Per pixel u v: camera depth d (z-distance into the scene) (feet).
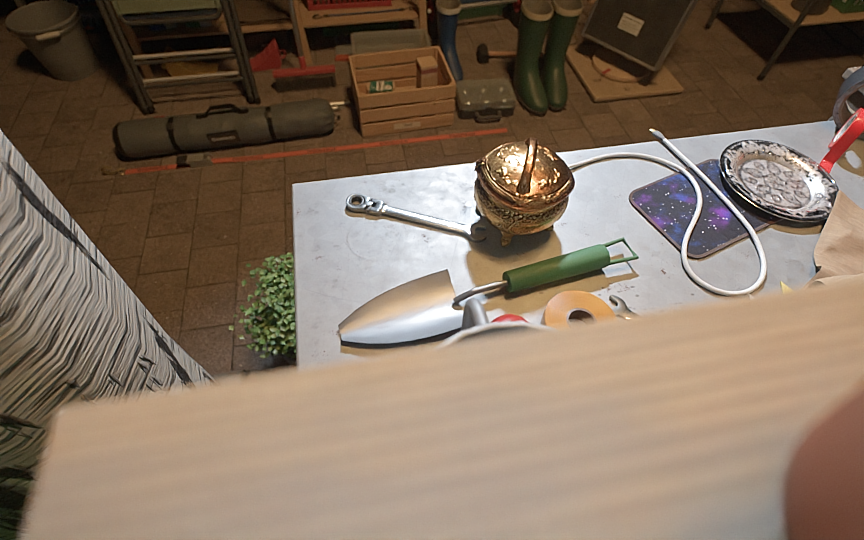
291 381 0.353
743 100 7.016
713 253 1.769
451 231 1.813
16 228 1.091
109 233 5.341
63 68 6.830
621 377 0.359
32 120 6.486
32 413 1.241
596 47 7.606
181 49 7.442
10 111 6.593
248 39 7.248
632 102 6.938
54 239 1.229
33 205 1.174
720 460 0.324
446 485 0.312
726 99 7.020
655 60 6.559
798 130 2.206
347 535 0.295
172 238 5.312
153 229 5.385
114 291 1.529
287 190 5.778
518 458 0.323
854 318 0.392
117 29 5.881
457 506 0.305
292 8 6.226
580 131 6.531
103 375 1.430
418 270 1.703
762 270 1.707
